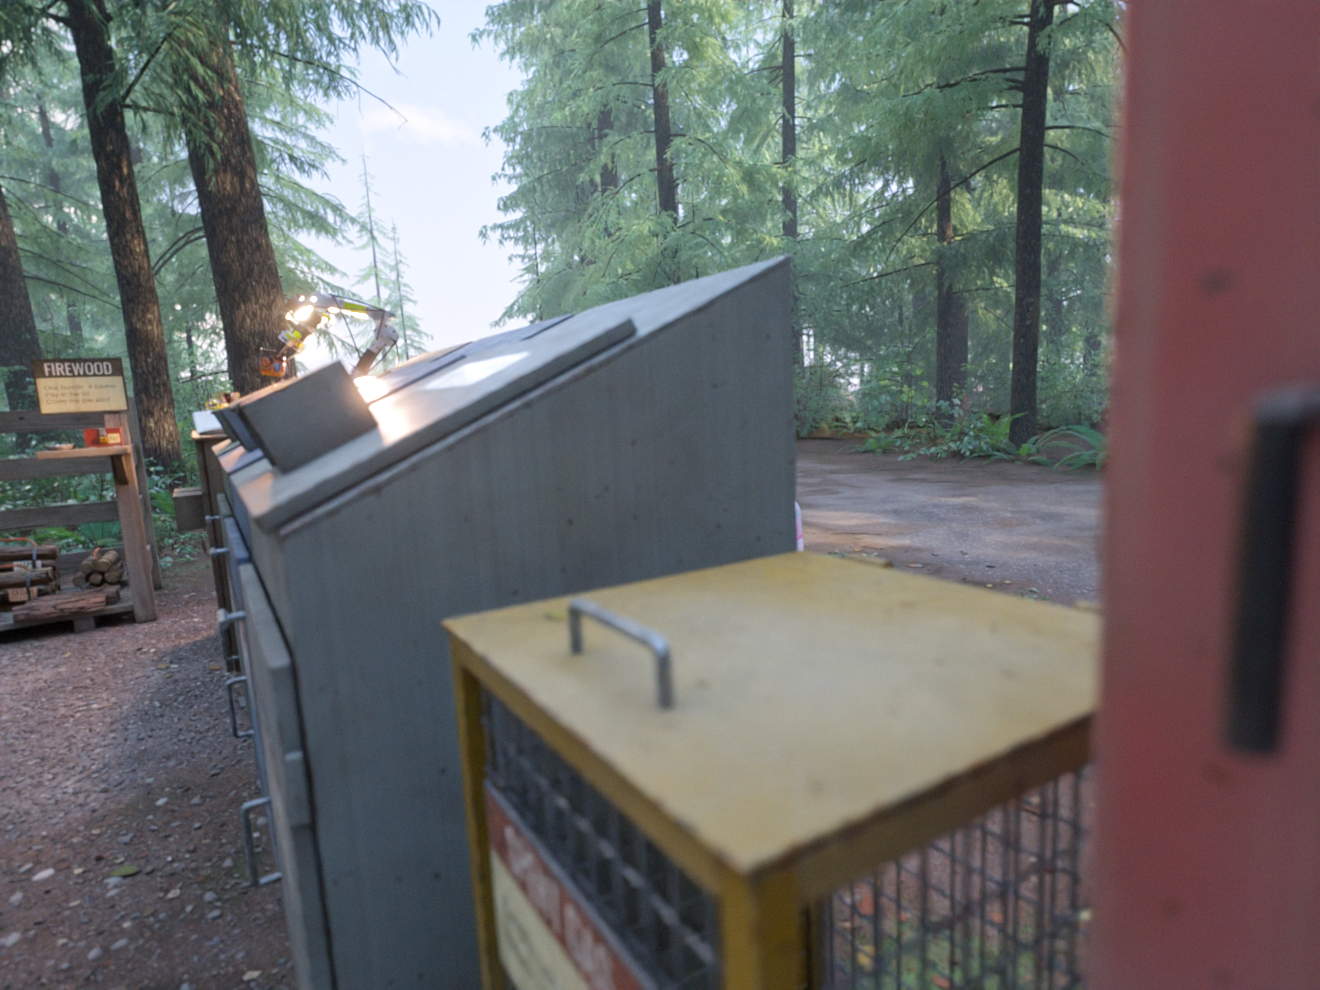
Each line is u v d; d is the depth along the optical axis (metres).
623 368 0.919
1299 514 0.211
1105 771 0.305
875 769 0.415
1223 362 0.253
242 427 1.522
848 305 13.131
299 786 0.765
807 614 0.703
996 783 0.429
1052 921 0.717
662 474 0.963
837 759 0.428
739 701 0.515
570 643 0.627
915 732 0.456
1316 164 0.227
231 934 1.516
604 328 0.935
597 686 0.554
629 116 23.420
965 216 13.982
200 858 1.784
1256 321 0.244
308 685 0.771
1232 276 0.248
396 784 0.828
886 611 0.699
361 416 0.982
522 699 0.581
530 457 0.869
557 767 0.928
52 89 20.008
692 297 1.048
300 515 0.772
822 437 14.619
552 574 0.898
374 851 0.823
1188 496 0.267
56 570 4.043
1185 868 0.283
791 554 0.956
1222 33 0.243
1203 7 0.246
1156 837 0.291
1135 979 0.305
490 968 0.778
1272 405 0.215
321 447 0.962
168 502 7.365
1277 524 0.212
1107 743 0.303
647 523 0.959
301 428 0.948
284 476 0.931
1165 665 0.280
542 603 0.787
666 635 0.663
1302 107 0.228
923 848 0.421
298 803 0.766
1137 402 0.278
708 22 17.756
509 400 0.871
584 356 0.913
